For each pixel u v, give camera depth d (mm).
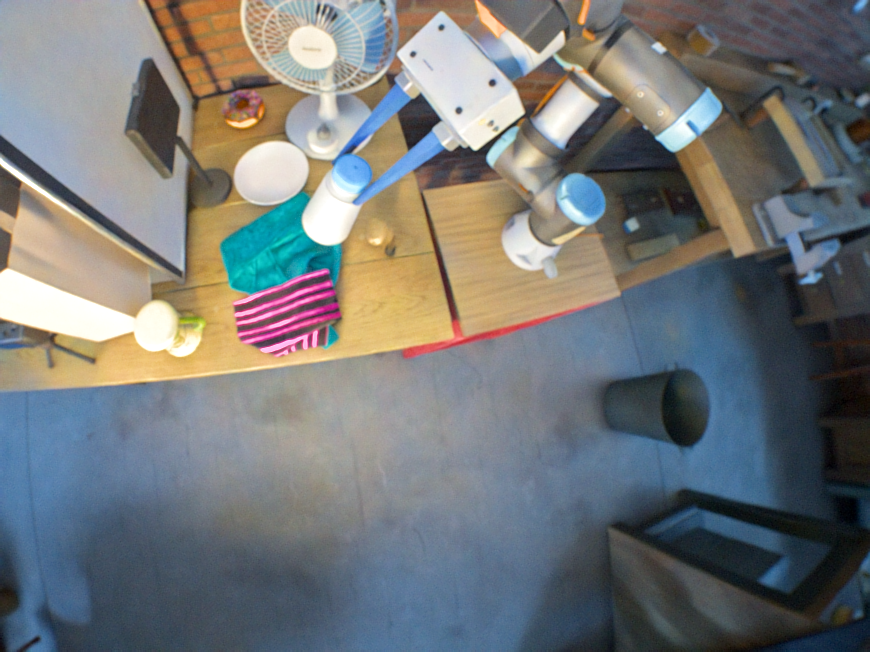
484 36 205
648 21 634
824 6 414
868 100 625
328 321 577
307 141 699
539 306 630
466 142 251
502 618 1004
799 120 530
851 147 662
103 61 390
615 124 1006
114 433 1224
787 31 542
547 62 803
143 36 502
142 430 1233
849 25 428
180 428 1241
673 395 1076
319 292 593
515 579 1055
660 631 696
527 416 1254
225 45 658
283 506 1160
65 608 966
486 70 213
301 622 1016
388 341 597
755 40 613
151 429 1236
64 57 304
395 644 985
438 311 613
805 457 1086
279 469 1203
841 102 678
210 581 1058
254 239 623
